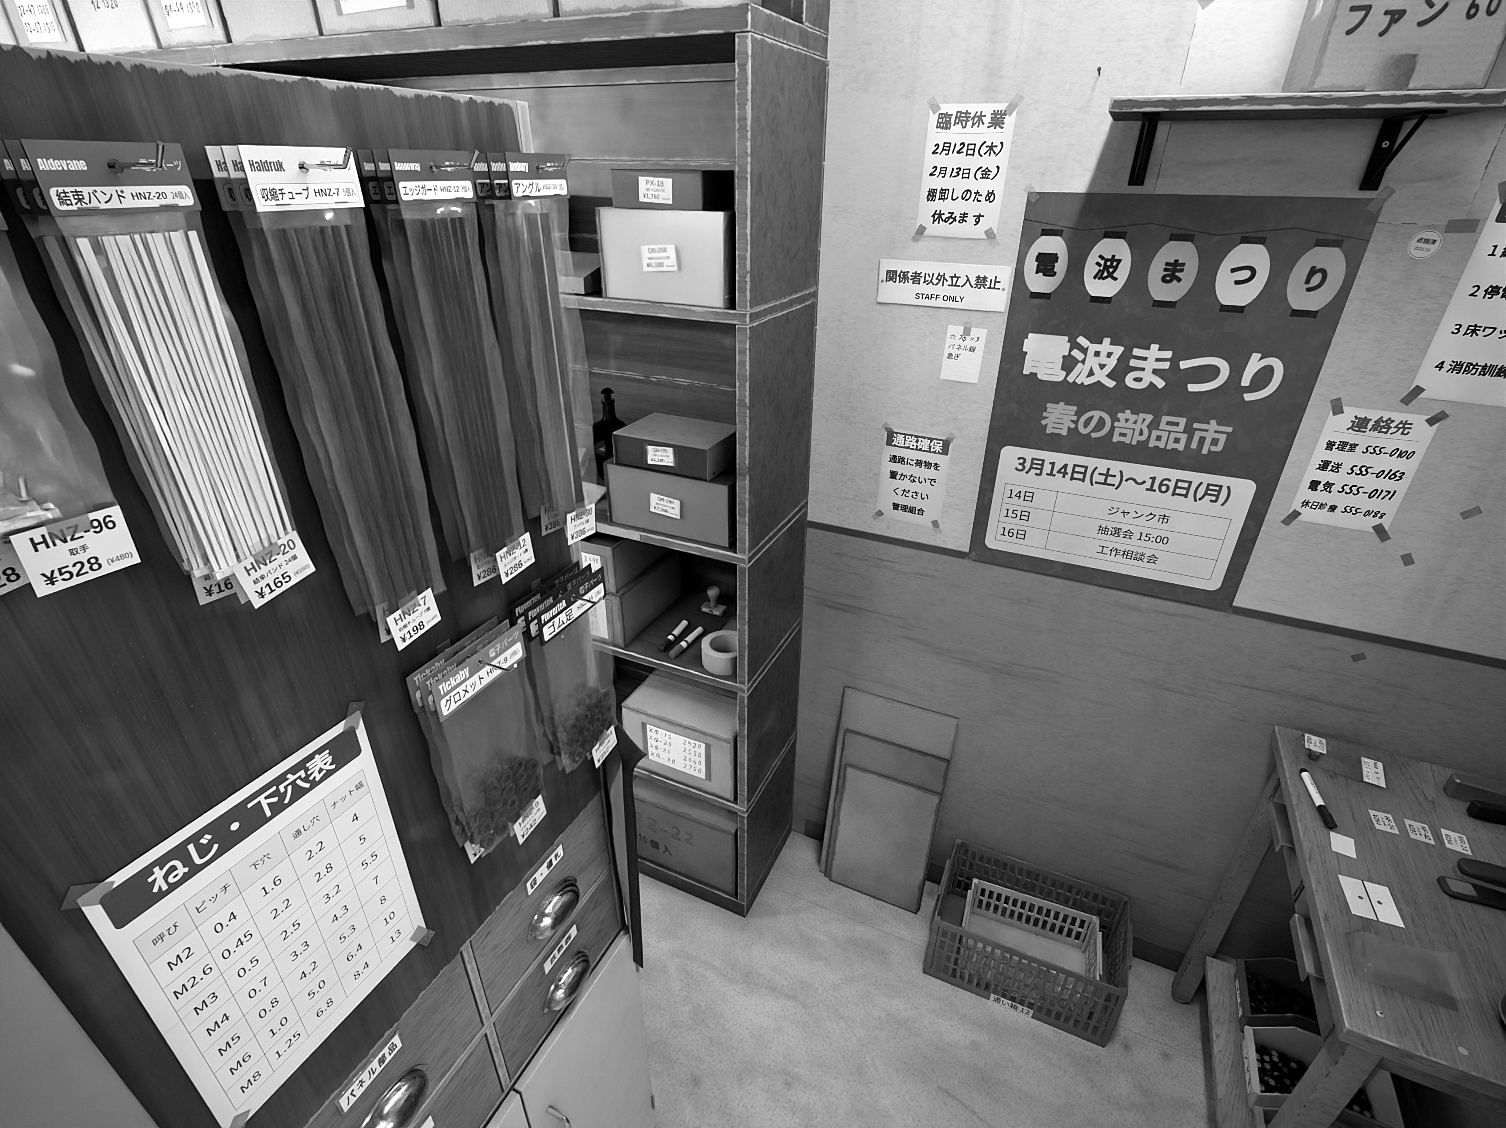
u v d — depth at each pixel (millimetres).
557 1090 1090
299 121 486
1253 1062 1460
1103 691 1638
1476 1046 936
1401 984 1006
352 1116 735
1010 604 1641
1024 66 1207
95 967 483
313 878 624
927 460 1573
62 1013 434
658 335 1705
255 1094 618
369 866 679
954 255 1376
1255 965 1642
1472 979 1014
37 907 445
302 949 629
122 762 471
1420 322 1139
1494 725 1340
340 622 597
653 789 2032
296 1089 658
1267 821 1514
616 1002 1216
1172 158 1178
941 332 1447
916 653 1804
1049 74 1198
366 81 1714
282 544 486
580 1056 1136
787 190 1276
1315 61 911
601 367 1812
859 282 1471
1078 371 1372
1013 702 1749
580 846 1035
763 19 1079
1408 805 1293
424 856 745
